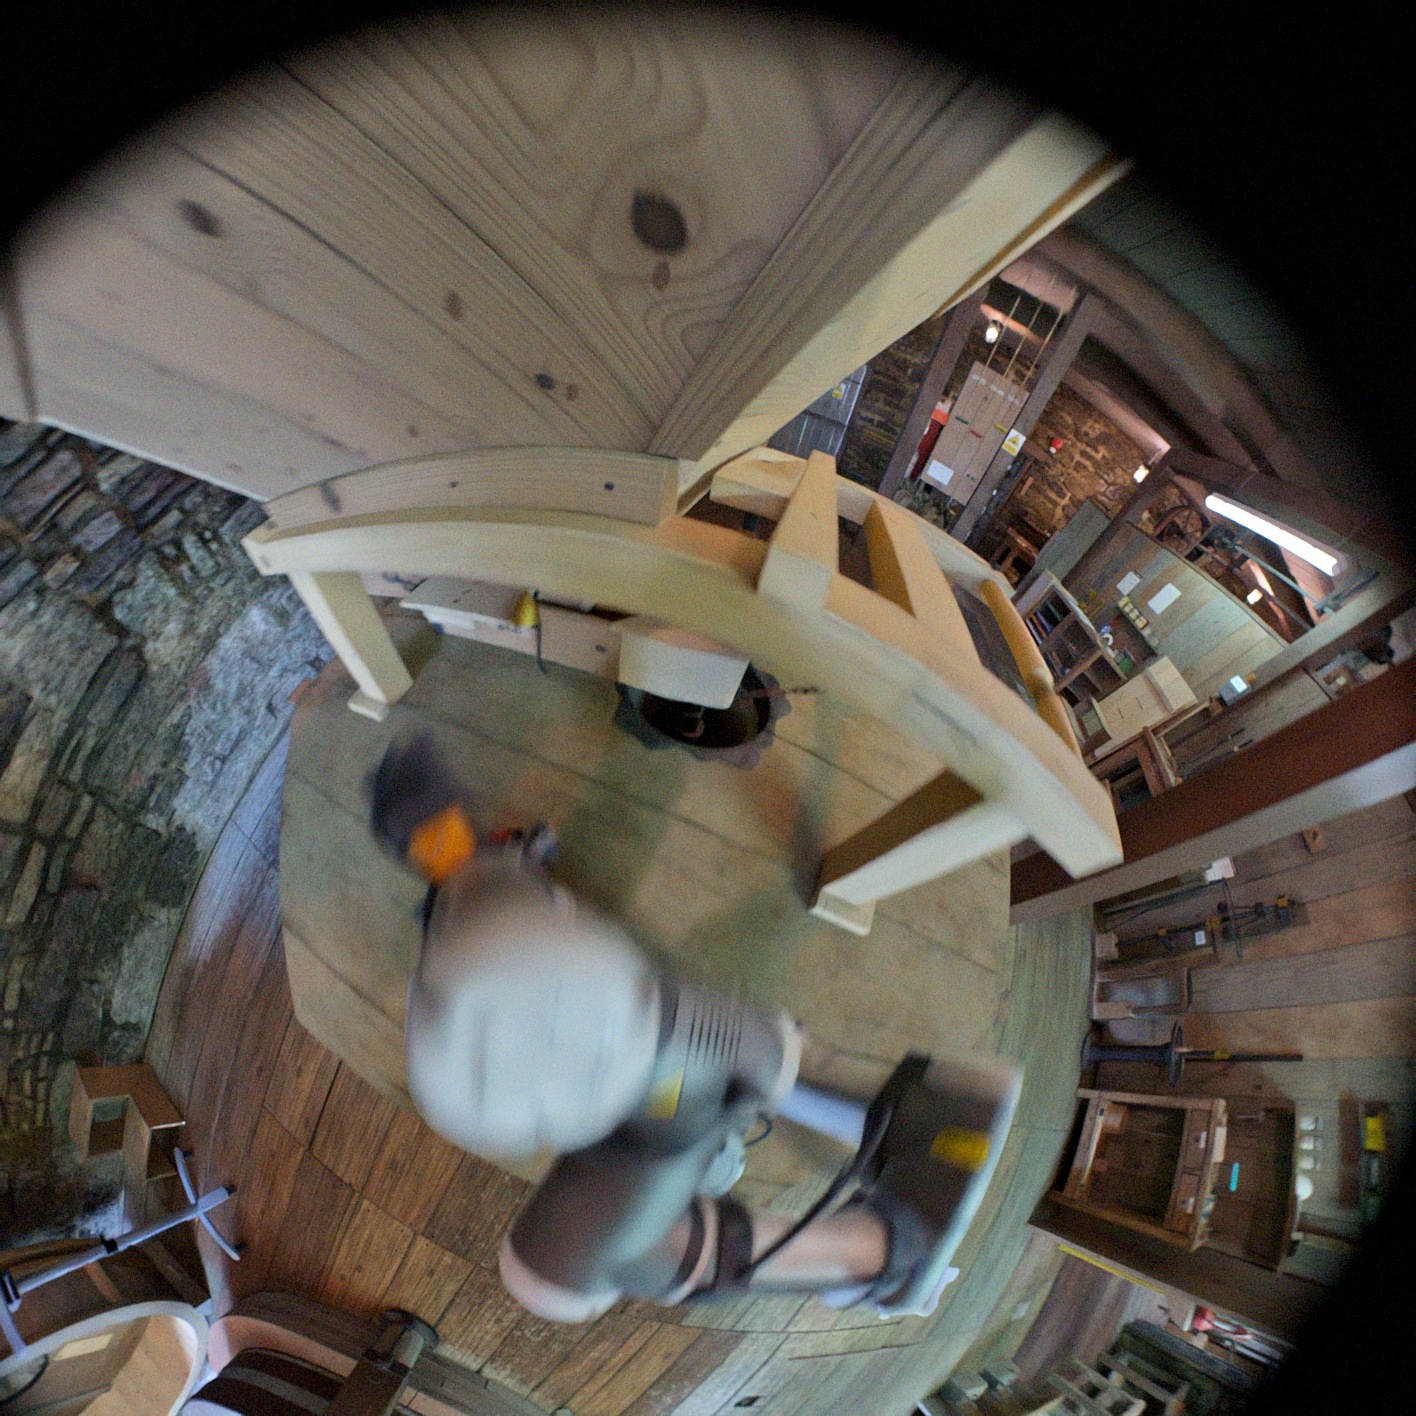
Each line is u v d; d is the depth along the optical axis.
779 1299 0.589
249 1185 0.625
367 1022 0.479
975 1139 0.097
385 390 0.120
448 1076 0.064
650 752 0.664
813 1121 0.212
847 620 0.198
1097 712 1.259
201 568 0.610
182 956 0.969
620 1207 0.093
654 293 0.051
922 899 0.576
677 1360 0.468
